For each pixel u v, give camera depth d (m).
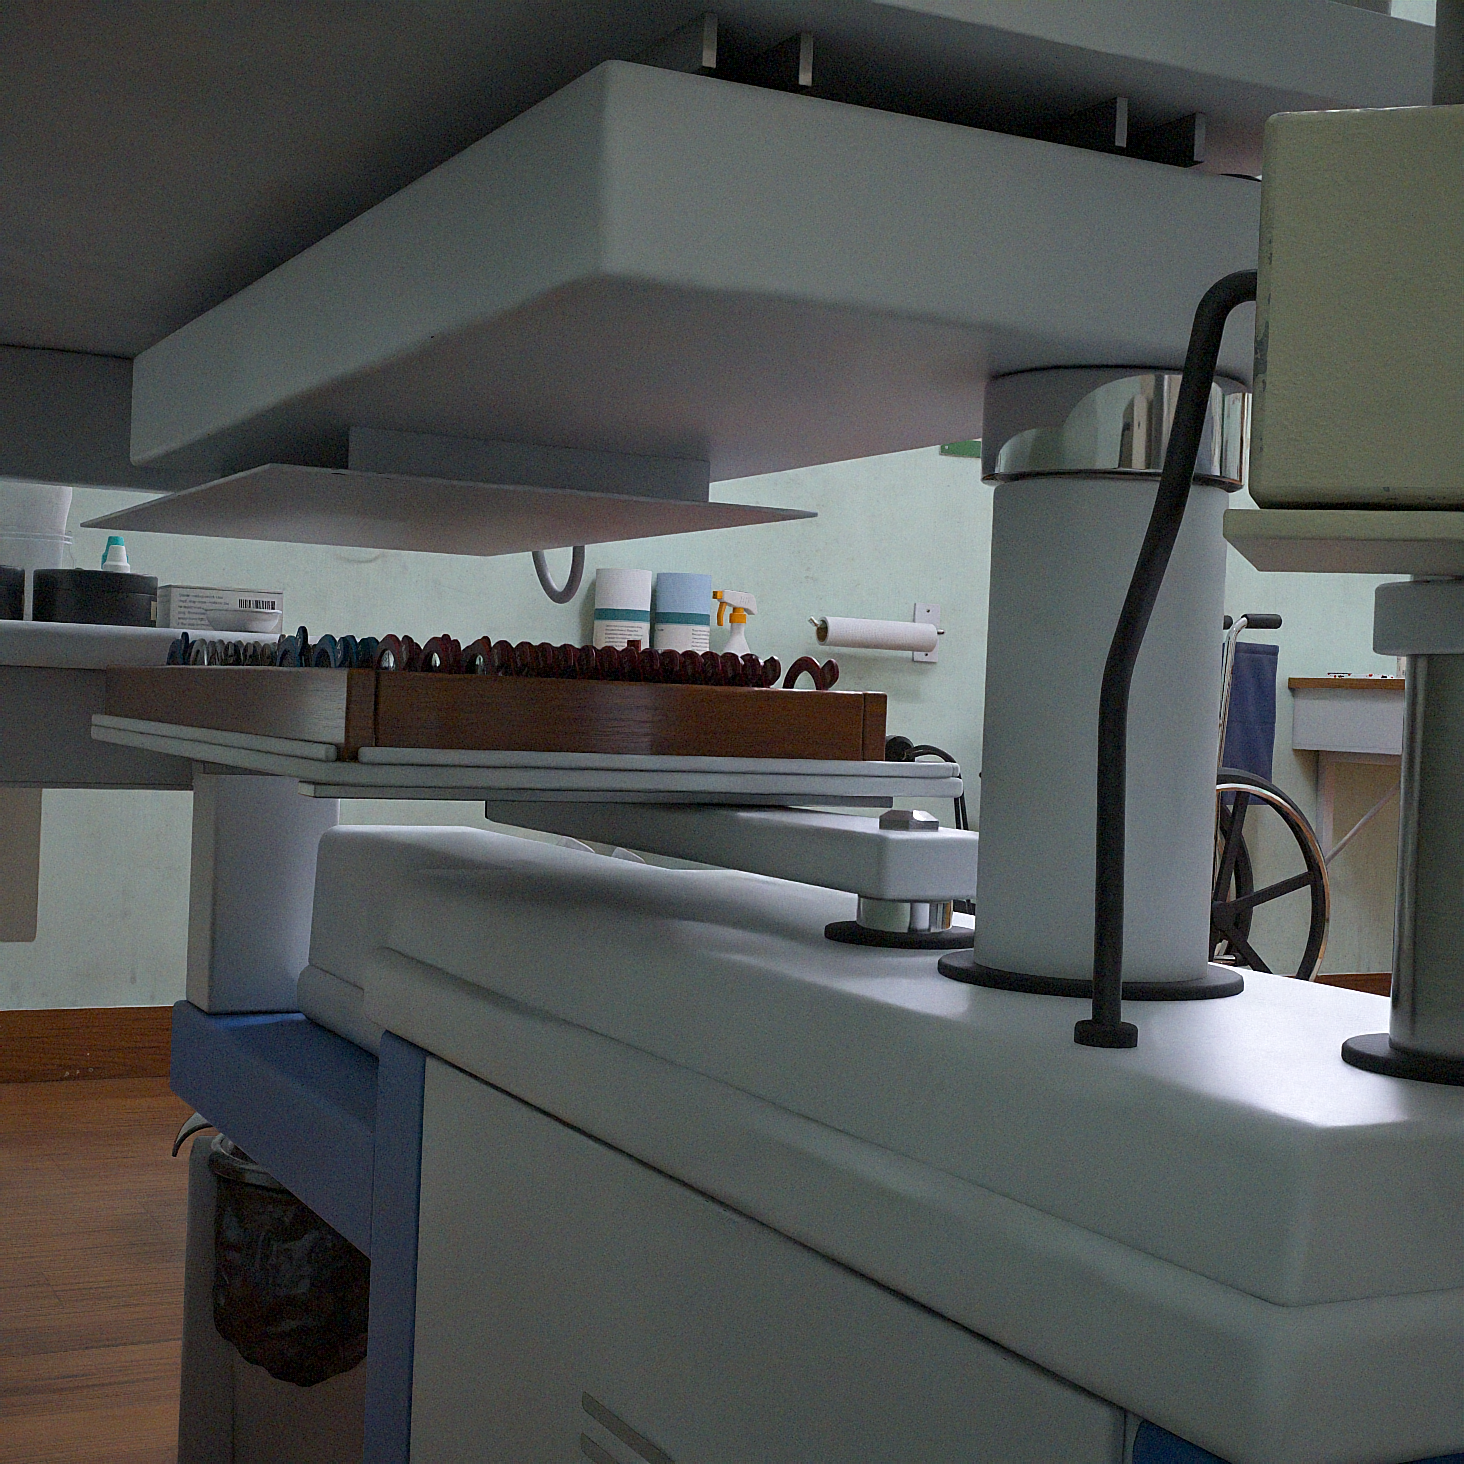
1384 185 0.415
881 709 0.858
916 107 0.618
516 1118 0.793
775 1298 0.608
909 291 0.563
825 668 0.867
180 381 0.943
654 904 0.838
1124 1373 0.457
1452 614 0.492
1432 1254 0.444
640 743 0.810
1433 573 0.490
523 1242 0.783
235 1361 1.719
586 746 0.800
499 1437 0.798
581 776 0.790
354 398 0.763
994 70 0.579
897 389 0.687
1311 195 0.419
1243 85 0.583
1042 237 0.581
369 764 0.754
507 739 0.786
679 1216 0.666
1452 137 0.411
